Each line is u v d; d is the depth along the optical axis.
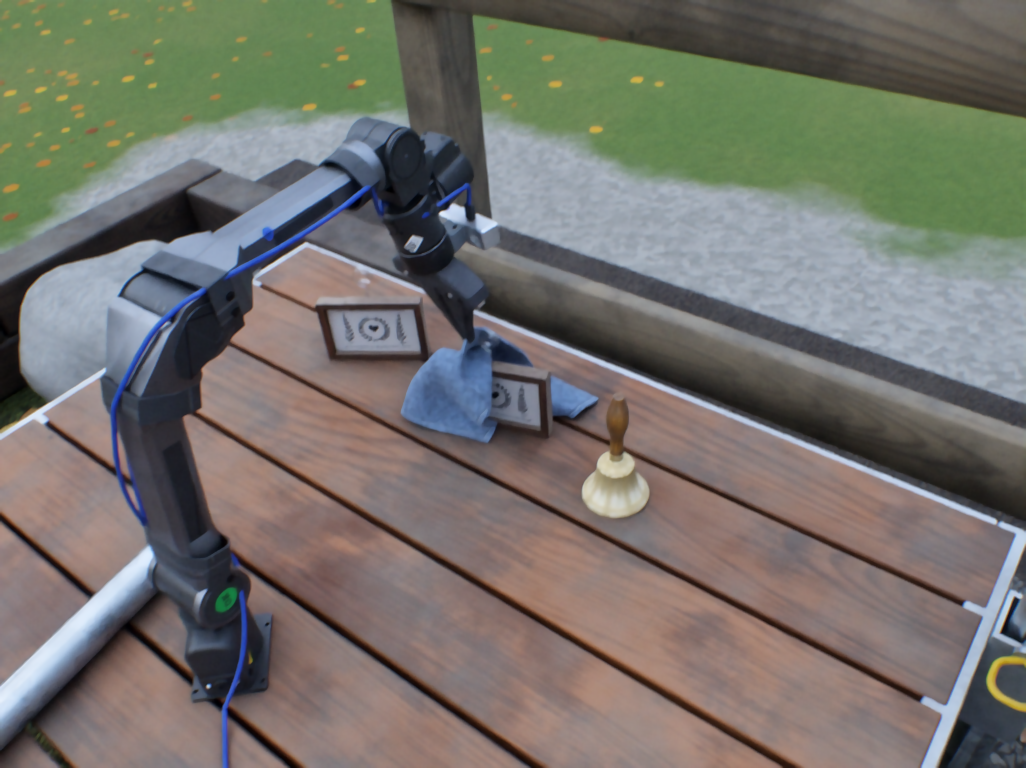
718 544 1.004
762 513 1.044
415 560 1.016
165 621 0.972
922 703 0.845
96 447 1.197
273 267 1.517
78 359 1.853
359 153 0.815
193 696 0.894
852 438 1.329
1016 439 1.167
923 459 1.270
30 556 1.055
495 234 0.963
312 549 1.038
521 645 0.922
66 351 1.861
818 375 1.301
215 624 0.838
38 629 0.973
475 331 1.069
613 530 1.030
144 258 2.012
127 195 2.332
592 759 0.824
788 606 0.936
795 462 1.093
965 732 1.004
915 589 0.941
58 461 1.180
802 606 0.935
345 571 1.010
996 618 0.910
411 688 0.891
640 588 0.965
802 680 0.869
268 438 1.187
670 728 0.842
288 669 0.917
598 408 1.192
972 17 0.908
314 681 0.904
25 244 2.169
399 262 1.002
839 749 0.814
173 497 0.758
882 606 0.928
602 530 1.032
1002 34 0.900
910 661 0.877
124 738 0.868
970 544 0.981
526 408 1.142
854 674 0.870
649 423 1.163
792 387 1.344
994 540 0.983
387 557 1.022
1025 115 0.931
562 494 1.078
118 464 0.753
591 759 0.824
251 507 1.095
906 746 0.811
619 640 0.918
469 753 0.835
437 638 0.935
